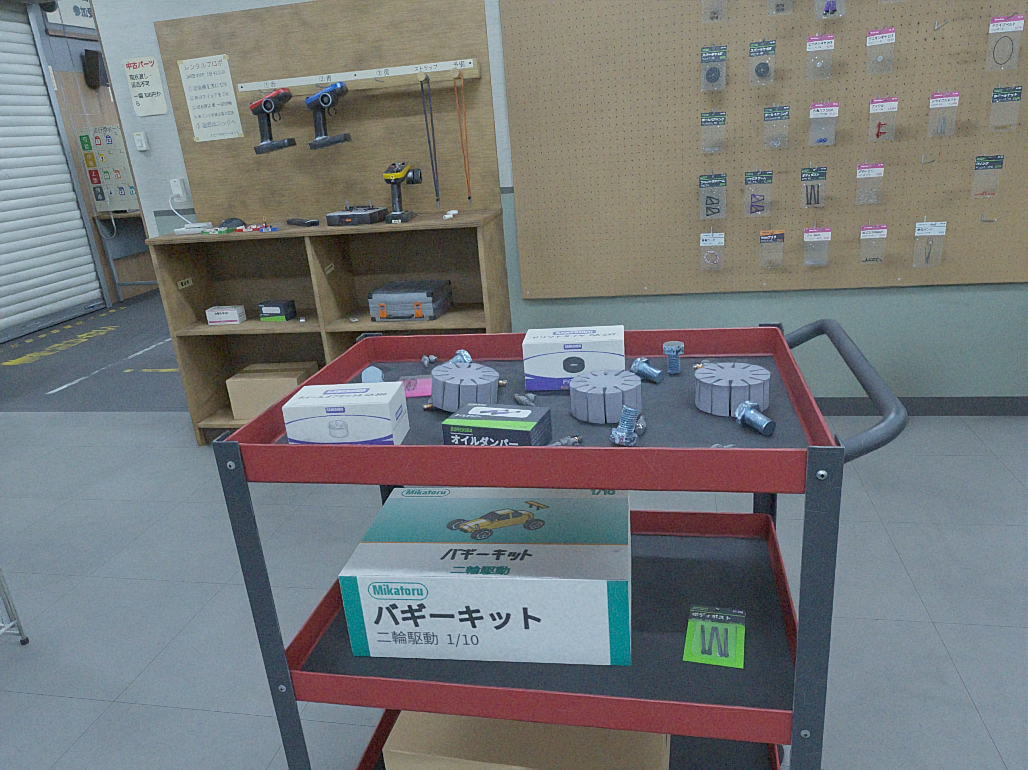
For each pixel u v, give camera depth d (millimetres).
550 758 1036
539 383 1047
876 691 1503
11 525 2516
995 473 2306
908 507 2158
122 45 2886
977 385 2685
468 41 2615
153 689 1684
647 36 2491
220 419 3048
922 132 2427
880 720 1433
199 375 3042
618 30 2502
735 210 2625
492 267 2654
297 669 1005
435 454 789
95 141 5810
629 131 2605
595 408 914
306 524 2355
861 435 717
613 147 2634
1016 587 1777
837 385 2786
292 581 2054
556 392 1037
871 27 2356
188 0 2776
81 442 3209
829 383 2789
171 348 4642
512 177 2762
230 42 2783
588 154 2659
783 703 880
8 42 5240
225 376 3217
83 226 5878
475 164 2758
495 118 2701
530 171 2720
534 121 2657
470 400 970
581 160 2671
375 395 889
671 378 1053
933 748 1362
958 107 2383
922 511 2132
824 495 714
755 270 2681
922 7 2311
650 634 1016
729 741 1238
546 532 1041
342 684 930
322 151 2857
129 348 4730
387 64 2697
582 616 945
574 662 972
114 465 2938
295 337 3158
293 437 890
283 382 2942
